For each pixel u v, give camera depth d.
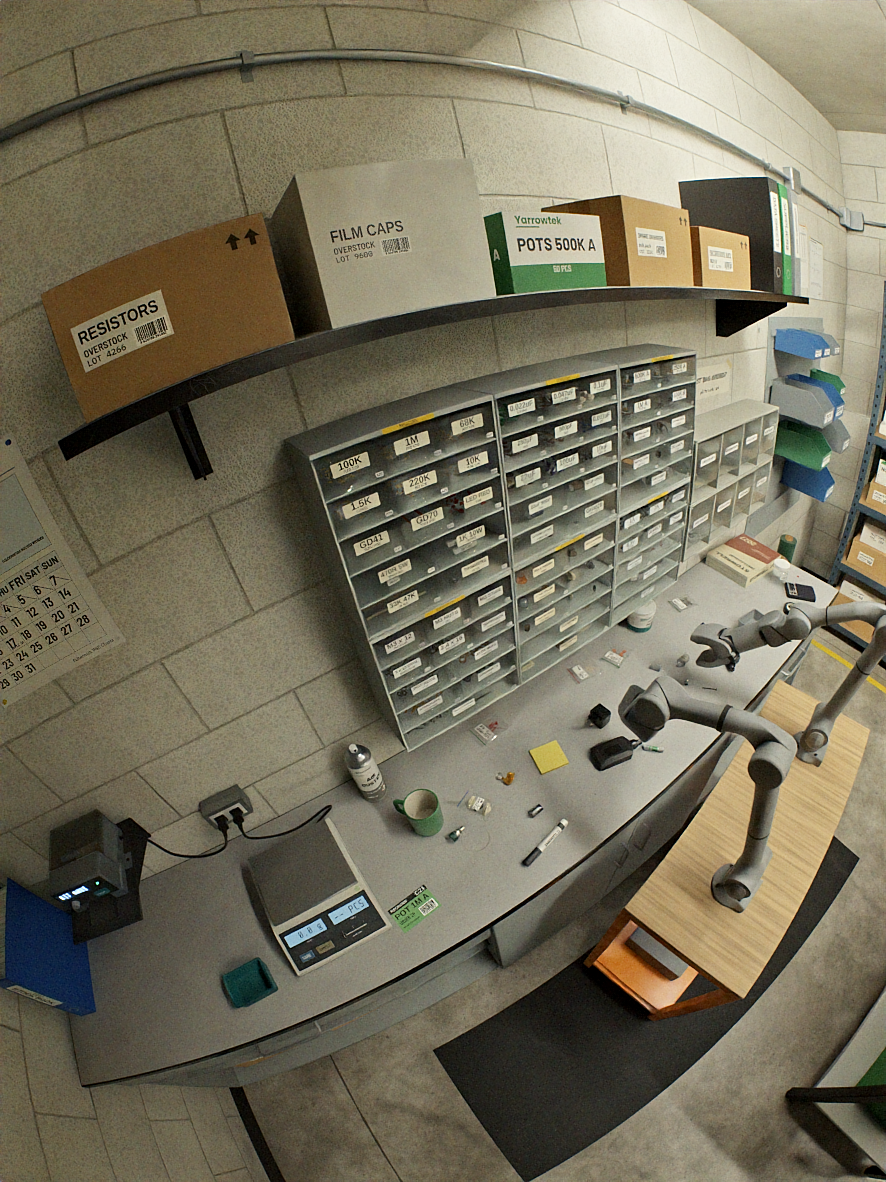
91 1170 0.327
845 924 1.040
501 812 1.018
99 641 0.688
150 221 0.431
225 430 0.647
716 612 1.361
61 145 0.295
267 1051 0.928
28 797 0.726
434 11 0.361
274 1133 0.917
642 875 1.523
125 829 0.855
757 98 0.648
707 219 0.751
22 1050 0.460
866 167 0.852
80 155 0.320
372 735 1.135
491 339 0.780
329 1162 0.828
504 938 0.999
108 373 0.363
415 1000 1.256
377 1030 1.181
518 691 1.297
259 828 1.087
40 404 0.481
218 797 0.967
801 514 2.102
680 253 0.616
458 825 1.014
